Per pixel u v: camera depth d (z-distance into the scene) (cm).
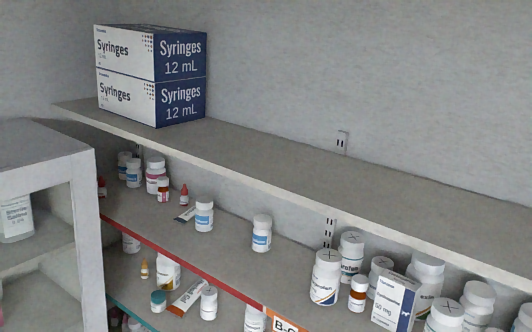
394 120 85.8
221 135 100.6
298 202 73.5
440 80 78.7
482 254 58.8
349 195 74.0
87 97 128.5
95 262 105.2
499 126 74.6
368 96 87.9
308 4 91.1
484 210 71.7
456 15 74.5
